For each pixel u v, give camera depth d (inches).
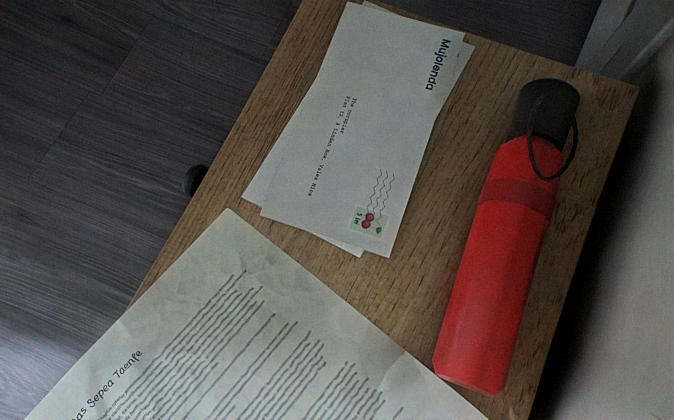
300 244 17.49
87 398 16.11
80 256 37.08
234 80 41.26
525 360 16.24
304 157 18.31
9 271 36.86
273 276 17.15
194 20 43.00
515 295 15.03
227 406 15.94
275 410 15.87
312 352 16.38
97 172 39.03
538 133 16.66
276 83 19.42
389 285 17.01
